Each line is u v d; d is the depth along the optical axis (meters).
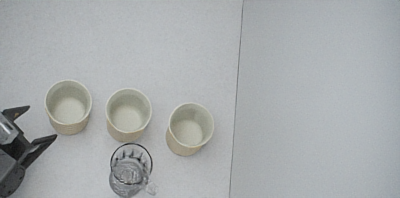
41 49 1.456
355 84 0.775
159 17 1.516
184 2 1.535
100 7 1.502
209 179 1.432
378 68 0.714
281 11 1.176
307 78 0.969
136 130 1.335
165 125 1.450
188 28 1.519
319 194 0.852
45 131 1.409
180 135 1.440
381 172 0.673
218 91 1.489
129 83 1.464
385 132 0.676
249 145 1.297
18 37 1.456
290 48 1.084
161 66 1.485
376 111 0.705
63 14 1.485
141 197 1.401
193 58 1.502
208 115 1.369
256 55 1.338
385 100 0.685
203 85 1.488
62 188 1.383
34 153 1.280
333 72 0.858
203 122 1.408
